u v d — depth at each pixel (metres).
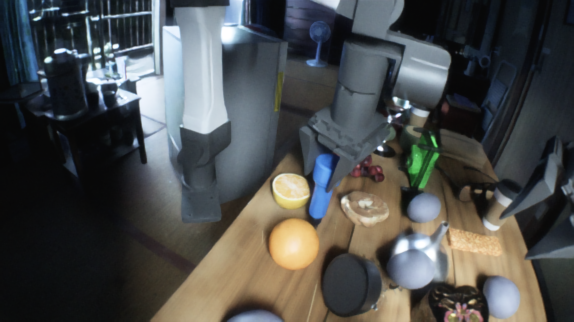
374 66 0.279
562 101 1.080
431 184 0.580
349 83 0.302
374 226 0.457
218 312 0.293
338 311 0.282
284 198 0.453
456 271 0.351
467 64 2.517
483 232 0.428
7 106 1.511
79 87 1.118
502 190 0.407
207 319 0.281
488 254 0.372
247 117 1.241
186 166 0.458
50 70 0.989
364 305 0.261
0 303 0.592
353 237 0.433
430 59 0.257
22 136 1.396
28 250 0.865
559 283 0.682
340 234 0.438
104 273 0.893
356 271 0.294
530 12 1.571
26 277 0.747
